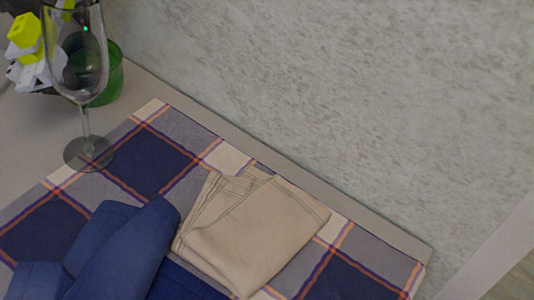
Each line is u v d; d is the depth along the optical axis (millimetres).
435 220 585
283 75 592
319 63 553
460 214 560
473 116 485
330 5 505
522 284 1655
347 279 556
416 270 574
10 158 589
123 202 574
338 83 554
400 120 535
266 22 562
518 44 425
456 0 433
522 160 482
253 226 560
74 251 507
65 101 661
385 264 576
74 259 503
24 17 531
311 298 534
